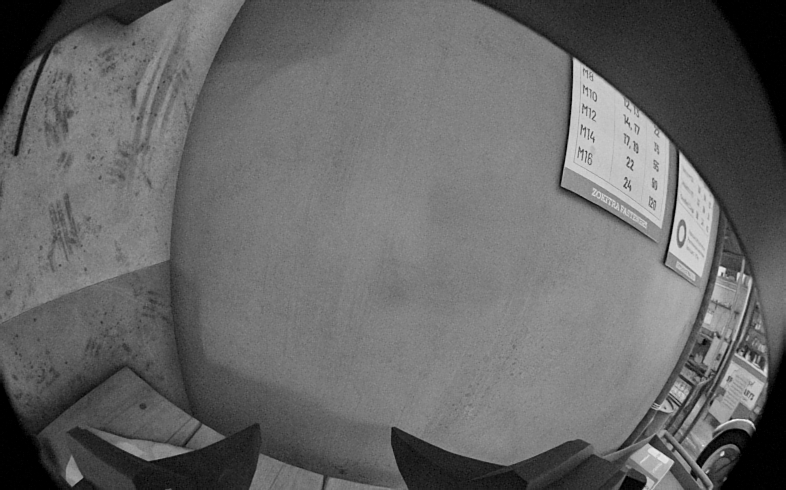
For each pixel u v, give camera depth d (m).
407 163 0.298
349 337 0.340
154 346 0.300
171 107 0.240
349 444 0.383
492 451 0.381
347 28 0.266
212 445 0.052
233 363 0.361
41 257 0.072
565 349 0.335
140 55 0.137
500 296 0.322
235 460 0.053
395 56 0.273
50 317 0.081
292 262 0.325
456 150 0.293
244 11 0.256
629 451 0.294
